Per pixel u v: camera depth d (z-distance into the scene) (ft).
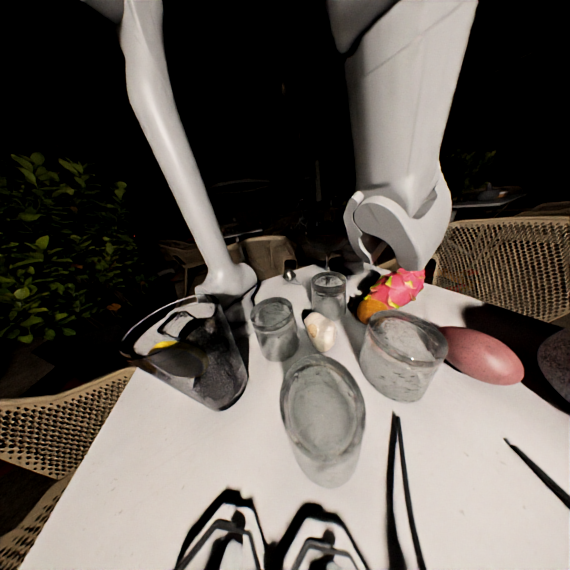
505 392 0.536
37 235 2.665
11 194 2.302
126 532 0.394
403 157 0.348
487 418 0.485
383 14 0.253
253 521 0.382
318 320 0.788
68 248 3.097
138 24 0.420
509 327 0.757
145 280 5.263
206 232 0.698
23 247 2.389
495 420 0.478
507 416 0.482
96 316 4.009
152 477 0.474
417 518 0.355
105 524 0.409
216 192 22.049
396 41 0.234
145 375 0.811
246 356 0.827
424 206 0.494
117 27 0.451
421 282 0.852
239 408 0.609
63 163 3.542
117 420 0.634
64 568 0.362
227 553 0.329
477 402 0.523
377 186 0.429
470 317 0.845
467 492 0.375
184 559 0.326
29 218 2.397
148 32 0.439
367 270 1.551
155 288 5.071
